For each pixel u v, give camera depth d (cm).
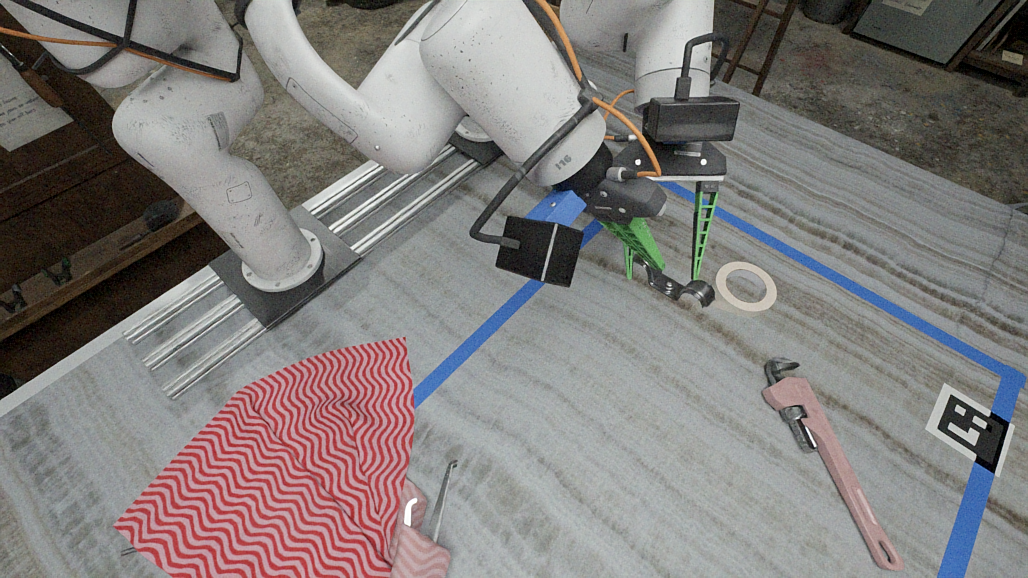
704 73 43.0
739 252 76.7
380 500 54.0
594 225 79.9
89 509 54.8
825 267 75.0
